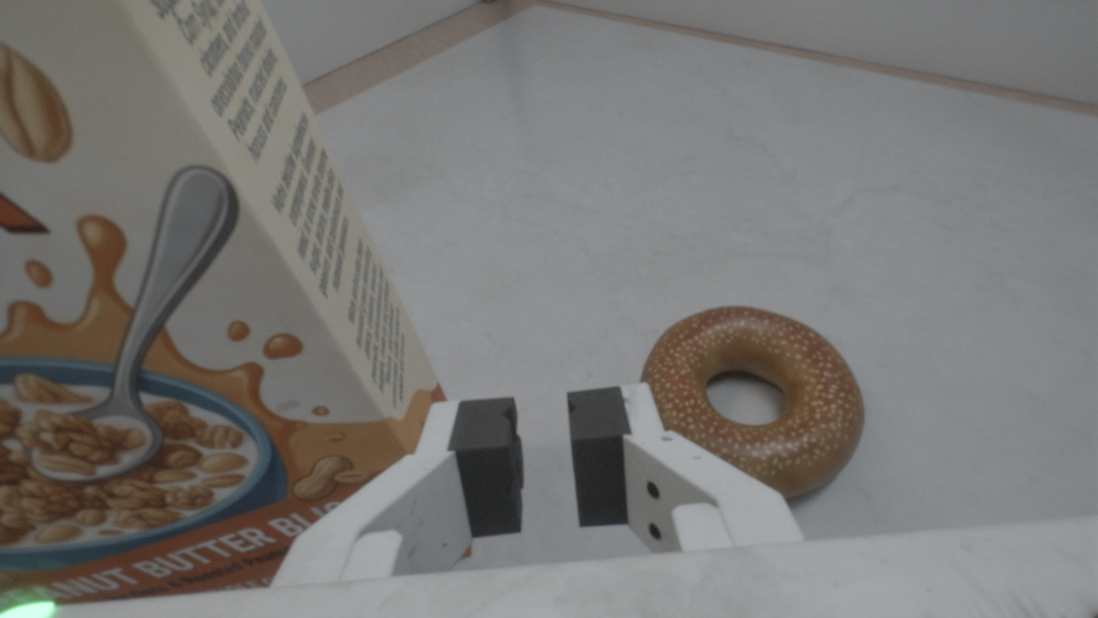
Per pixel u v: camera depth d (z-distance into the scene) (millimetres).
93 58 90
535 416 301
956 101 459
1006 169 392
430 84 610
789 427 243
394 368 191
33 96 92
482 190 456
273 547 216
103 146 100
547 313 352
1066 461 250
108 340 131
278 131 135
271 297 130
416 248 414
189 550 206
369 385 162
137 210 109
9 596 208
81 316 125
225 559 216
